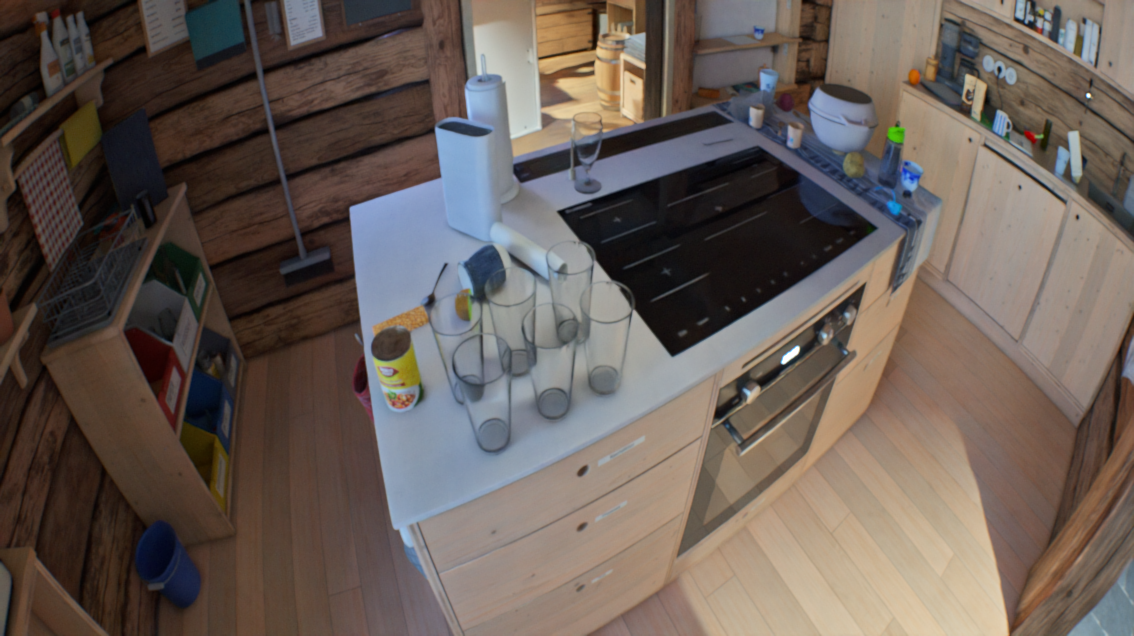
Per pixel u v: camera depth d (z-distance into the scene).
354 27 1.867
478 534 0.740
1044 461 1.151
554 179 1.396
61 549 0.744
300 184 2.038
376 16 1.895
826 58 3.192
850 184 1.273
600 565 0.984
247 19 1.618
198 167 1.777
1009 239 1.555
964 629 0.872
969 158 1.790
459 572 0.769
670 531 1.073
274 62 1.783
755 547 1.382
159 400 1.209
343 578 1.398
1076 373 1.165
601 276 1.042
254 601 1.282
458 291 1.037
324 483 1.697
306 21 1.772
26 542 0.589
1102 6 0.936
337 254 2.247
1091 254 1.068
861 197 1.212
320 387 2.094
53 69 0.989
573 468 0.769
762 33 2.836
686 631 1.213
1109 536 0.414
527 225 1.219
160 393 1.228
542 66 5.793
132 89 1.502
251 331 2.177
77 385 0.989
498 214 1.160
